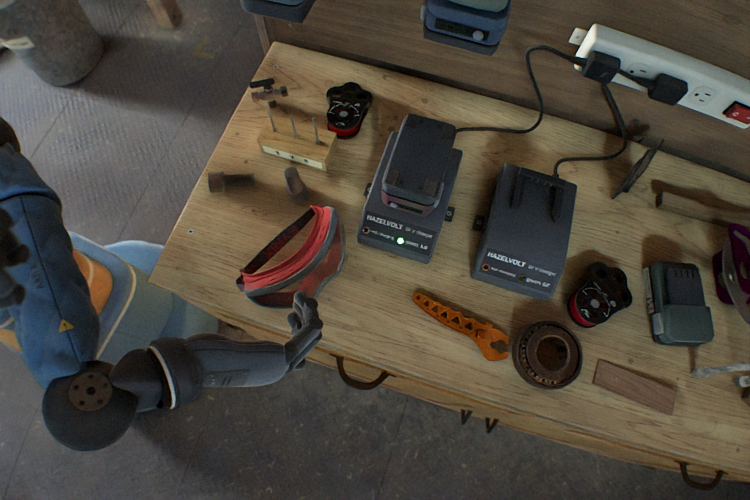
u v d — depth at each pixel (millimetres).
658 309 555
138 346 1167
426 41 621
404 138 540
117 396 310
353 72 716
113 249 1355
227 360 377
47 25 1525
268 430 1339
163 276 588
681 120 584
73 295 336
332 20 639
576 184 646
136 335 1137
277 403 1369
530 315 575
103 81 1825
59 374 298
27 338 309
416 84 709
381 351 556
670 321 530
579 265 600
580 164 659
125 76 1834
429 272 594
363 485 1286
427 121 549
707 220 622
